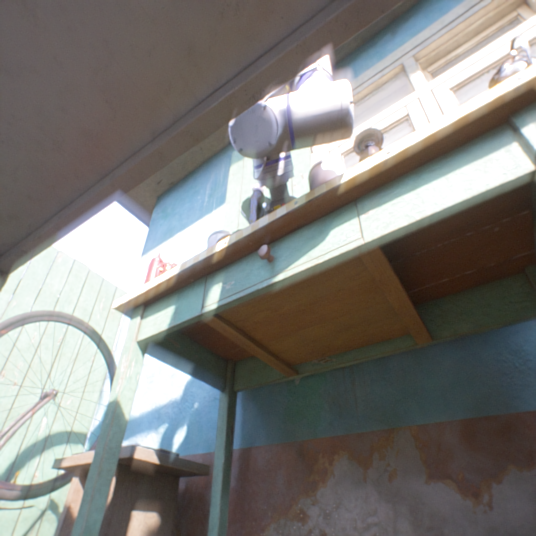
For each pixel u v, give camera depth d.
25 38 0.484
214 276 0.871
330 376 1.138
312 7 0.442
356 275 0.718
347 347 0.979
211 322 0.863
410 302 0.759
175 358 1.100
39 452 1.681
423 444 0.880
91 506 0.748
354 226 0.651
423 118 1.384
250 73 0.480
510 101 0.525
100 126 0.583
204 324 1.107
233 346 1.223
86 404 1.941
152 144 0.585
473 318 0.859
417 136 0.586
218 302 0.809
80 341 2.022
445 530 0.778
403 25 1.837
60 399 1.833
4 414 1.612
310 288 0.760
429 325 0.919
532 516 0.706
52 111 0.566
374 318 0.849
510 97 0.521
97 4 0.449
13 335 1.740
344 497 0.939
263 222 0.756
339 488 0.958
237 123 0.634
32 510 1.593
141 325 0.993
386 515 0.860
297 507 1.005
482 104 0.530
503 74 0.576
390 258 0.820
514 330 0.871
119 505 1.033
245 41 0.475
